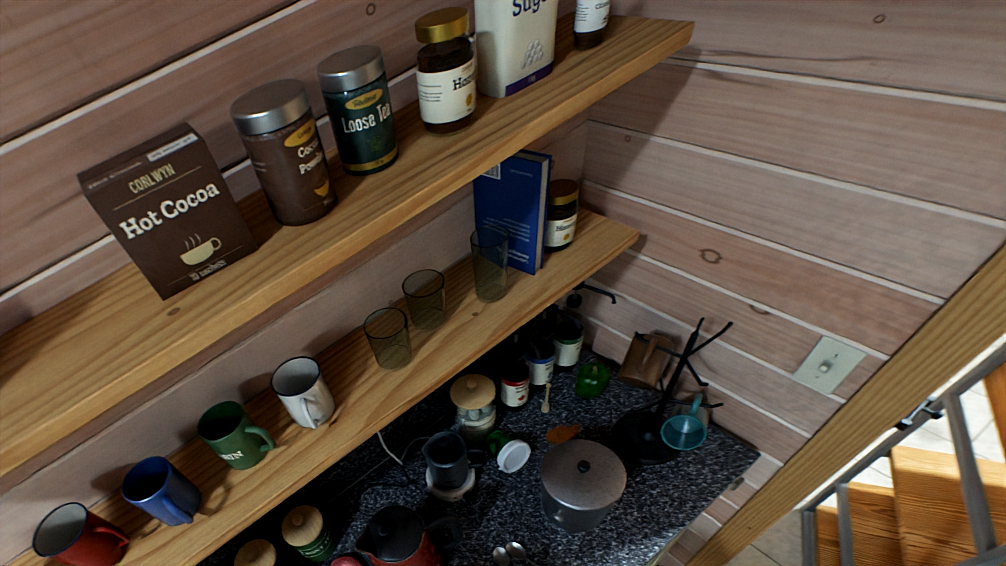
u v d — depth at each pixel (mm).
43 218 530
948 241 634
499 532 1060
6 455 450
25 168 496
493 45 599
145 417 764
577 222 957
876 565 1417
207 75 539
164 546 728
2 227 514
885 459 1823
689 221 904
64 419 462
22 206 513
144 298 546
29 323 573
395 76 673
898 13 554
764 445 1071
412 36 646
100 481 788
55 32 450
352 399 816
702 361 1072
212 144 584
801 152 704
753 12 655
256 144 487
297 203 536
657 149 872
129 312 536
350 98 524
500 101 634
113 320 534
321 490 1154
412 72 677
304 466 756
